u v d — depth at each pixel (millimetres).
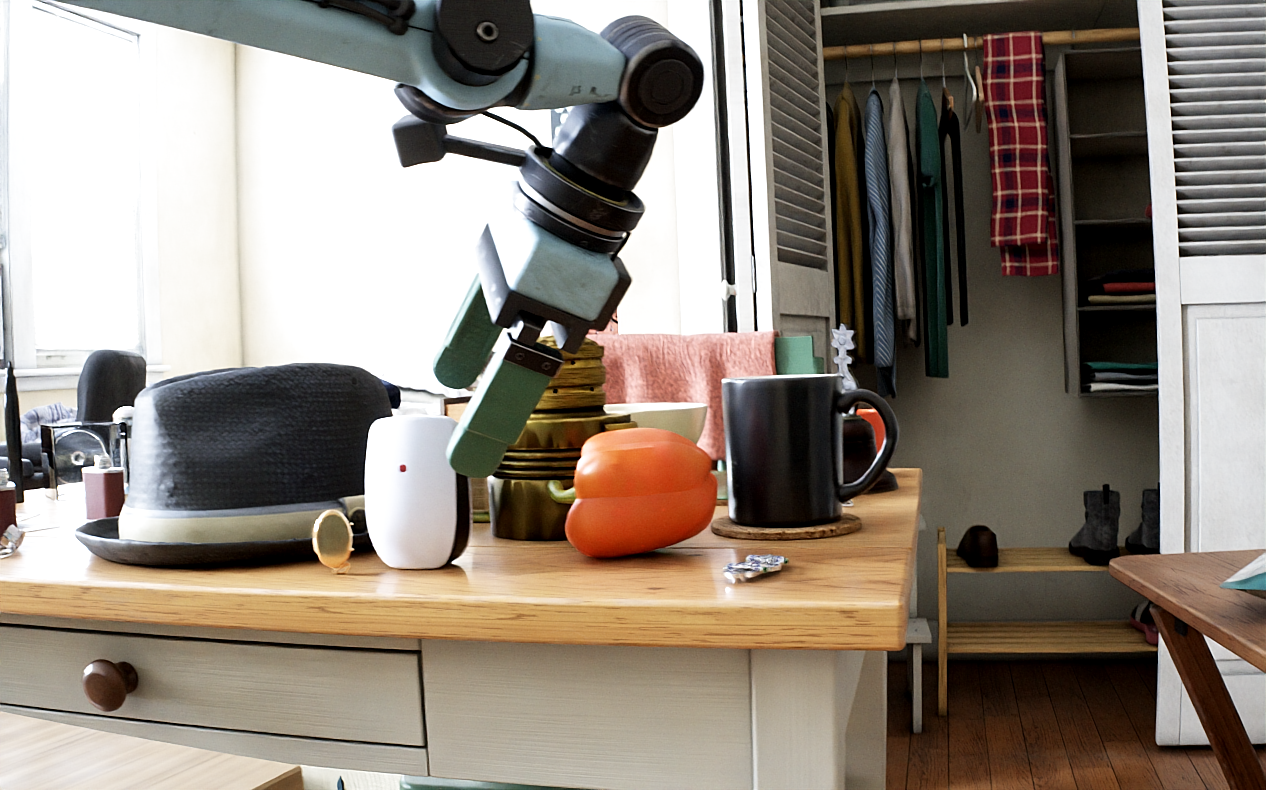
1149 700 2600
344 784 1583
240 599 619
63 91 4512
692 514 665
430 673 636
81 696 705
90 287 4690
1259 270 2162
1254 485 2188
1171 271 2209
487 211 5376
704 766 597
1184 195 2207
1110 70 2672
